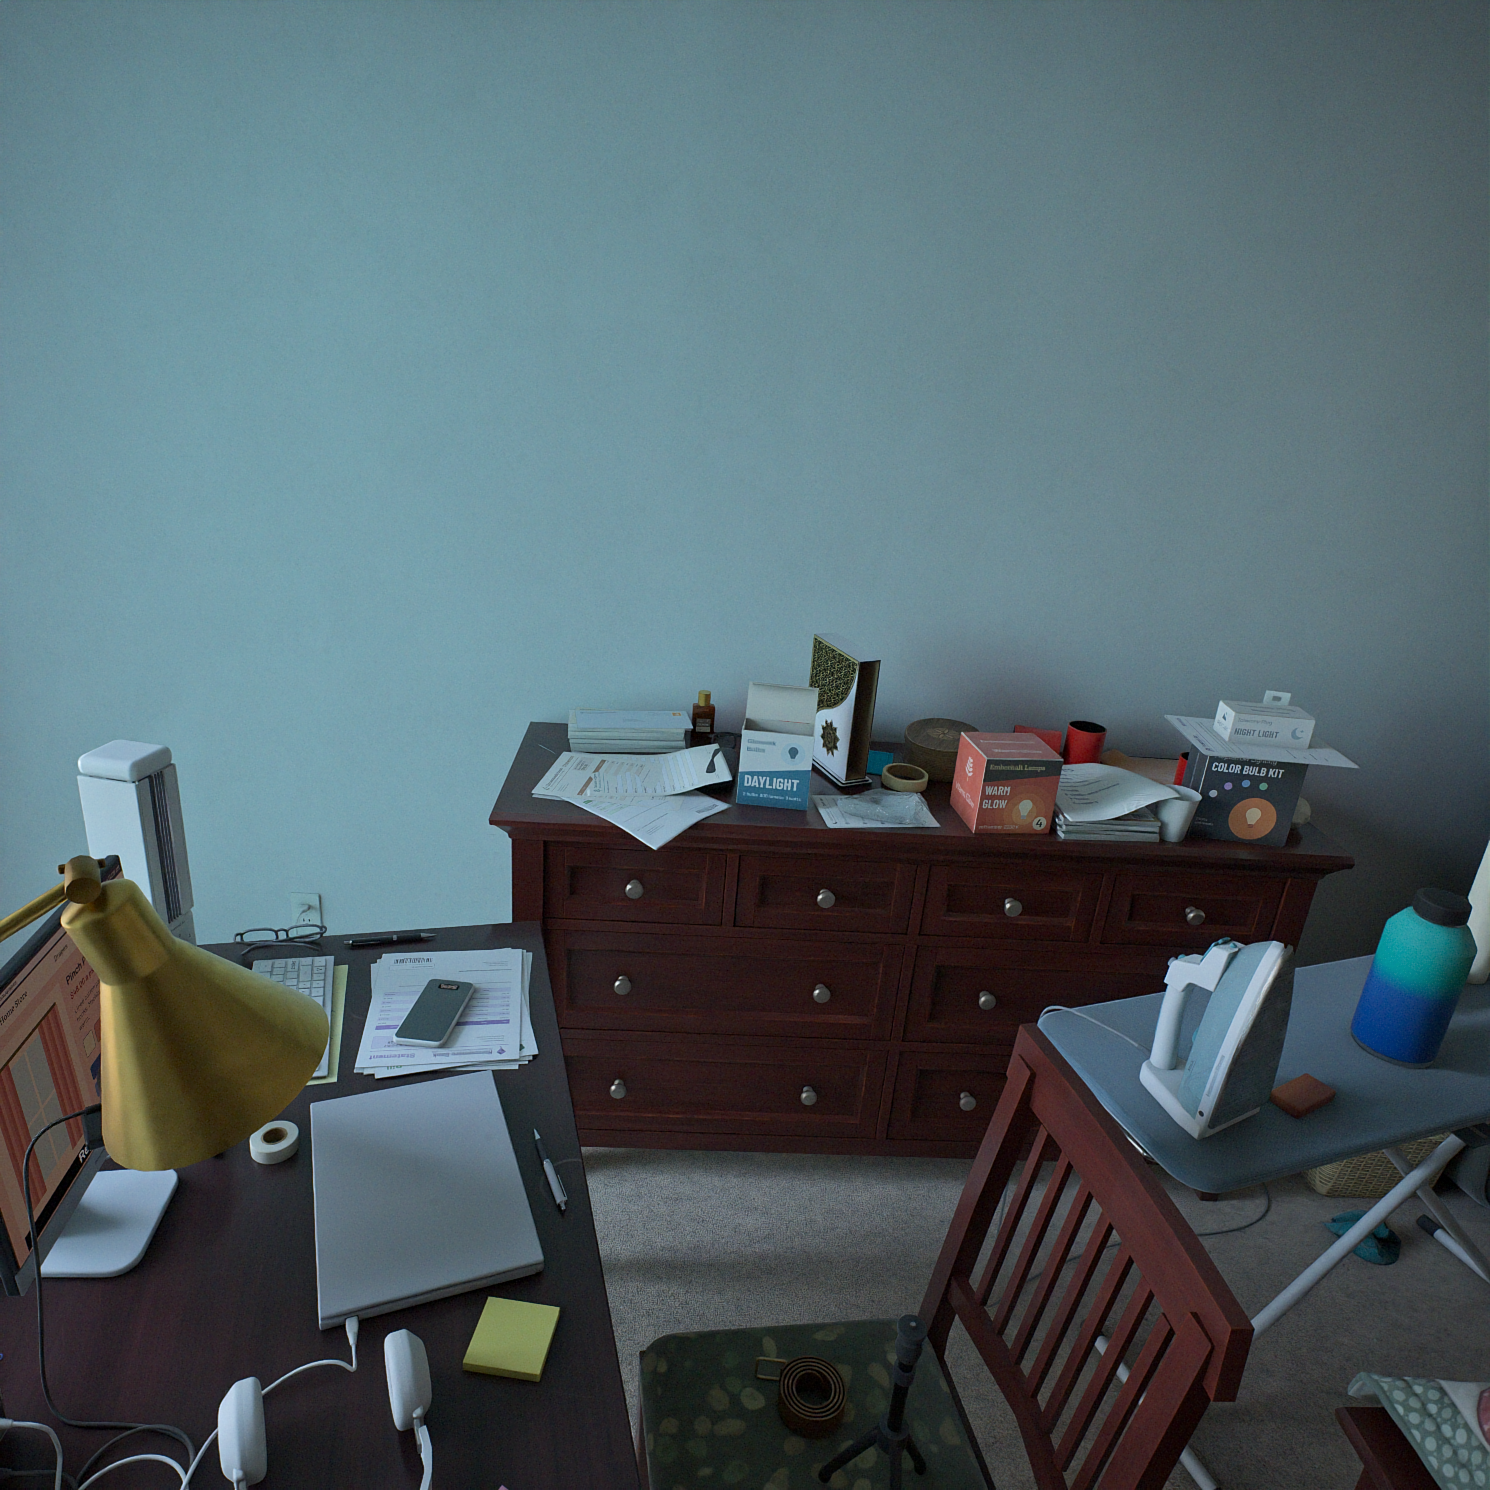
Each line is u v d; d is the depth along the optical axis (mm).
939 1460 1255
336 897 2472
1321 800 2484
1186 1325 976
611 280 2007
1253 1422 1827
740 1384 1326
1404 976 1508
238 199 1931
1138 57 1906
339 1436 938
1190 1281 992
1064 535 2225
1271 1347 1973
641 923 1999
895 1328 1424
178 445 2085
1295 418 2155
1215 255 2034
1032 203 1988
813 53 1883
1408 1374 1941
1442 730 2429
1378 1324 2041
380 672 2274
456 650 2263
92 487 2108
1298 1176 2409
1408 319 2092
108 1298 1049
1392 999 1526
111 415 2060
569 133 1914
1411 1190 1797
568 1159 1273
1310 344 2102
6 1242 920
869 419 2121
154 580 2181
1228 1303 946
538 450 2117
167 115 1878
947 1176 2323
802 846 1935
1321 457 2186
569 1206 1205
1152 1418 997
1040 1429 1206
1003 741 1970
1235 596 2290
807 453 2141
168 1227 1134
